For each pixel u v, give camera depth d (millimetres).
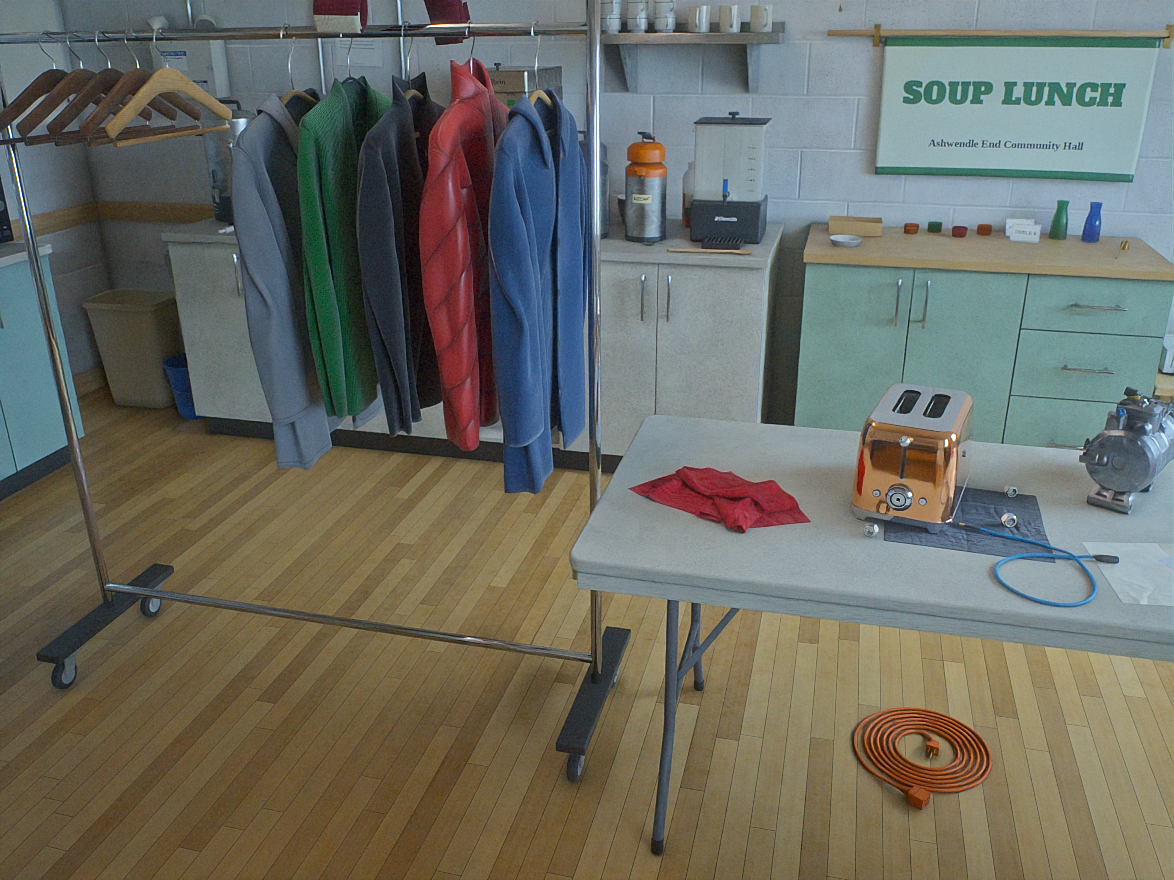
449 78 4169
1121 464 1955
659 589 1798
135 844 2158
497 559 3320
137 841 2166
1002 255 3439
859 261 3448
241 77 4400
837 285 3517
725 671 2732
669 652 2062
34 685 2690
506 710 2584
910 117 3747
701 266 3485
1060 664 2742
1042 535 1880
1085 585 1712
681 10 3844
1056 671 2713
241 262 2049
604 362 3710
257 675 2730
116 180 4753
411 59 4180
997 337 3443
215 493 3810
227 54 4377
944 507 1870
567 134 2091
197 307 4072
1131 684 2653
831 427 3714
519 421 2033
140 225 4812
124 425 4478
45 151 4490
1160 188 3651
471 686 2679
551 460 2202
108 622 2774
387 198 1919
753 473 2156
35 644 2872
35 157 4437
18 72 3936
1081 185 3715
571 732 2304
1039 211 3785
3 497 3772
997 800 2261
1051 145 3655
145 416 4581
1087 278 3299
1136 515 1954
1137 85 3512
